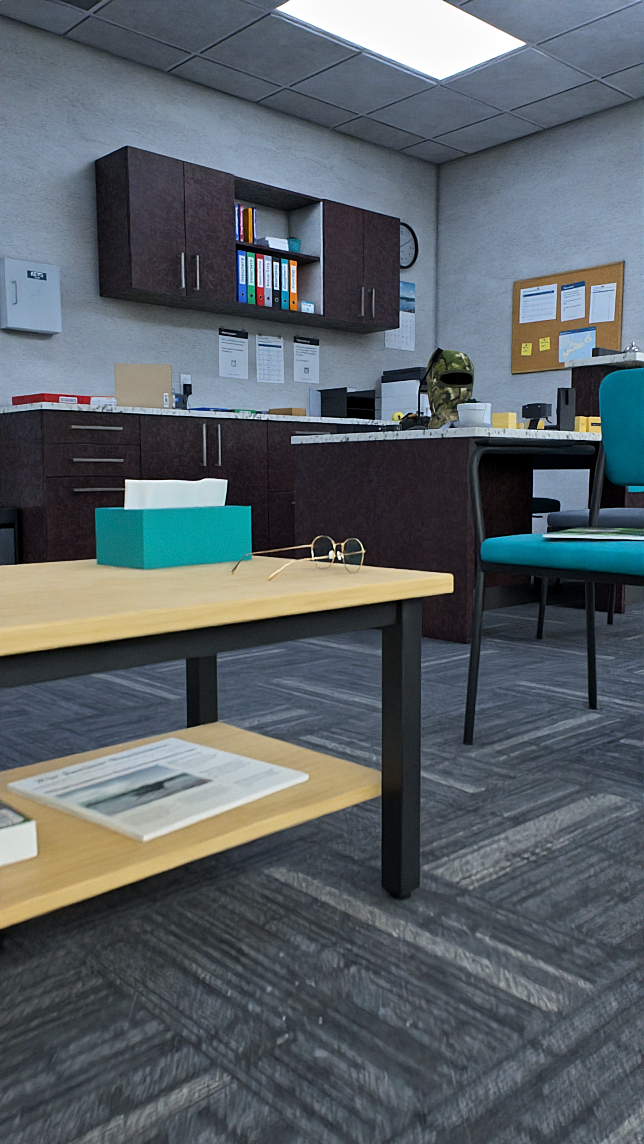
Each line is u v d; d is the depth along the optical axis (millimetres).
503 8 4488
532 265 6187
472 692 2040
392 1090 908
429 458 3313
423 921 1243
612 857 1450
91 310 4981
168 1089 911
